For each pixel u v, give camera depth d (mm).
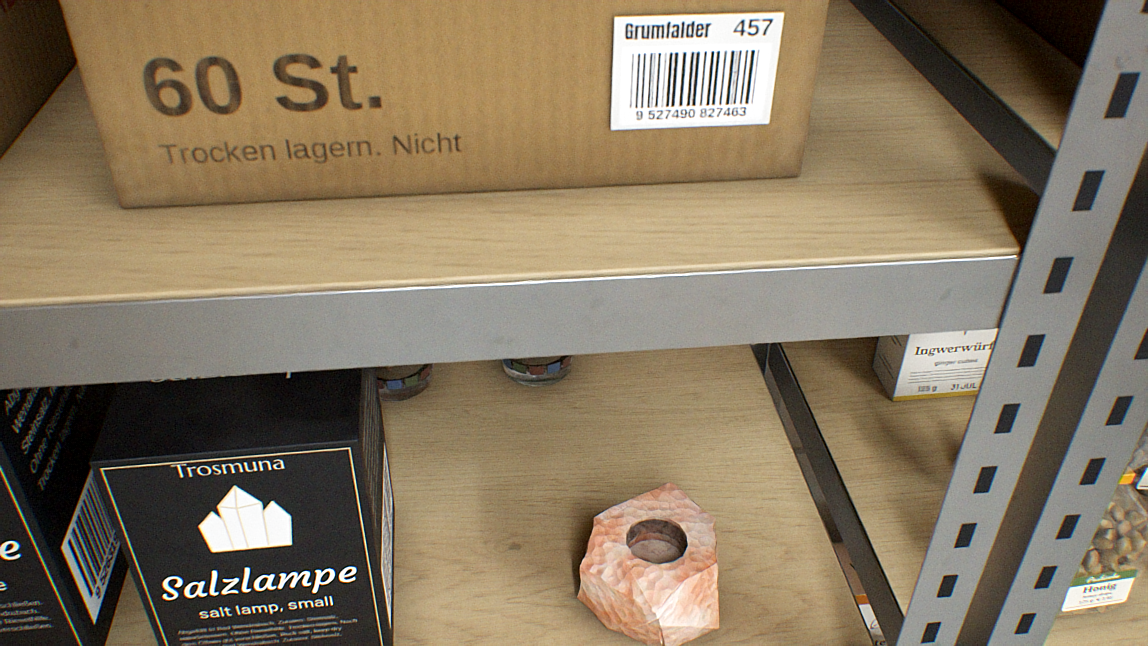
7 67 471
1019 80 562
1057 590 556
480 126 426
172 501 557
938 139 499
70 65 544
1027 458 526
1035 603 561
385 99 413
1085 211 404
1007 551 551
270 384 586
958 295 426
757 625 699
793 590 724
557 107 426
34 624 633
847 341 964
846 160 479
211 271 393
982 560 532
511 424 860
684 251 411
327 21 391
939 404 892
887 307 425
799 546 757
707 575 656
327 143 421
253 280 388
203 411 566
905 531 771
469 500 788
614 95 424
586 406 881
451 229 422
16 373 391
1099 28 358
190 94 401
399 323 399
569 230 423
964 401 896
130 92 398
